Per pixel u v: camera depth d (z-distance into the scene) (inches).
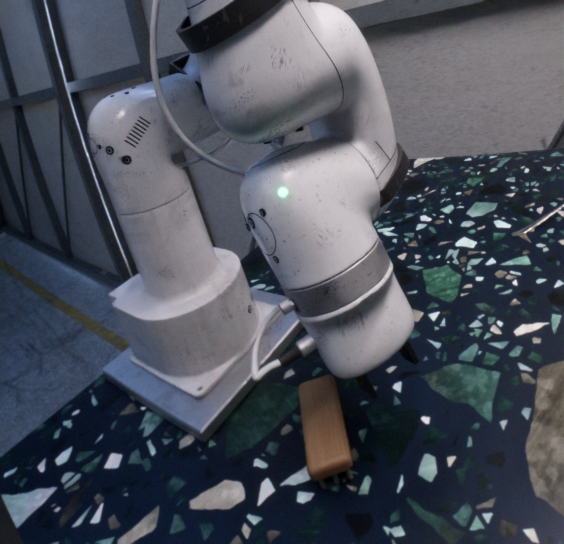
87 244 81.51
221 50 9.68
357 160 11.64
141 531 8.85
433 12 34.71
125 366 14.96
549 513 7.63
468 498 8.46
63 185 78.75
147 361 14.46
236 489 9.82
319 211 10.17
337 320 9.95
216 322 14.25
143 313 14.03
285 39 9.99
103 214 71.55
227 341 14.39
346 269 10.03
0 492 10.16
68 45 71.87
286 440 11.22
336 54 10.99
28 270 90.85
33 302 75.59
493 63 34.49
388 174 12.00
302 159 10.79
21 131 85.24
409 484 9.16
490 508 8.10
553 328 13.07
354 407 12.01
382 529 8.19
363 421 11.42
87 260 83.98
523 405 10.58
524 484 8.43
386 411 11.61
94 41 66.20
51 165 82.76
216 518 9.05
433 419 10.94
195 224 15.47
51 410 46.66
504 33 33.60
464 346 13.49
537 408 10.35
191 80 17.19
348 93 11.63
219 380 13.57
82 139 72.81
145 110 14.83
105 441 11.92
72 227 84.18
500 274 16.81
